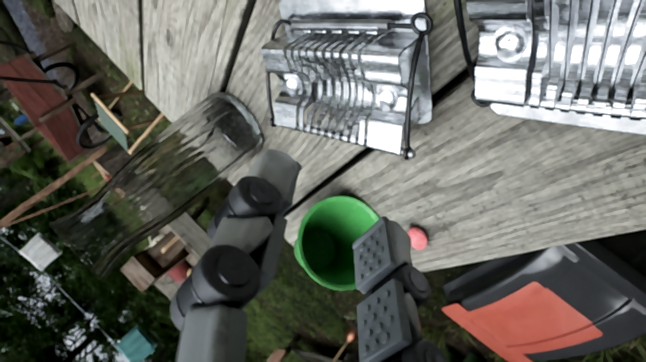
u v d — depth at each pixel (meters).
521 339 0.719
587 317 0.581
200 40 0.325
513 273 0.625
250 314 6.176
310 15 0.225
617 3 0.124
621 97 0.121
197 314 0.062
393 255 0.108
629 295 0.538
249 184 0.087
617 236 0.599
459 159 0.229
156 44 0.384
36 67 2.588
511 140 0.195
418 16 0.172
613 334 0.563
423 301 0.100
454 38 0.178
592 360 1.306
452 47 0.182
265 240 0.080
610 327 0.561
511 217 0.231
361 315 0.103
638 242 0.604
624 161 0.160
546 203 0.205
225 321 0.060
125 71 0.495
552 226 0.213
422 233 0.296
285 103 0.250
